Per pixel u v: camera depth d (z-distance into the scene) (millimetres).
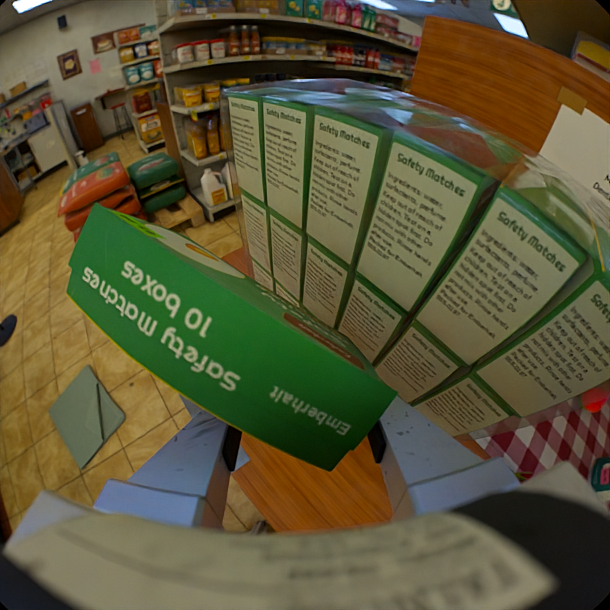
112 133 3612
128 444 881
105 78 2703
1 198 1585
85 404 939
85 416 904
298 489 187
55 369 1029
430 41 226
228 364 65
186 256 72
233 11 776
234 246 1636
